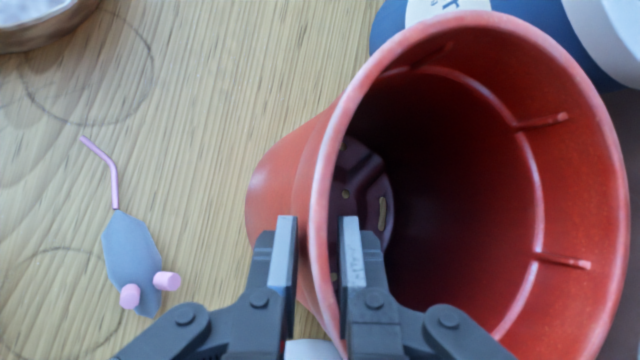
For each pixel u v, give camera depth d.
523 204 0.238
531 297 0.222
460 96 0.226
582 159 0.209
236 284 0.283
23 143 0.236
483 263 0.253
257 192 0.251
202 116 0.278
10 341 0.230
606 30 0.182
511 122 0.226
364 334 0.105
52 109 0.243
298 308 0.300
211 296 0.276
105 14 0.256
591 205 0.210
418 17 0.274
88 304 0.247
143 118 0.263
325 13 0.318
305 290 0.168
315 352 0.265
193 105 0.276
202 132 0.277
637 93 0.294
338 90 0.320
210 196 0.278
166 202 0.267
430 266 0.284
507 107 0.222
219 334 0.111
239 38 0.290
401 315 0.117
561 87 0.195
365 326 0.107
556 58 0.184
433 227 0.296
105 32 0.256
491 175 0.253
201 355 0.108
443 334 0.105
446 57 0.195
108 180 0.253
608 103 0.311
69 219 0.244
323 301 0.134
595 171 0.206
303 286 0.168
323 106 0.315
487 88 0.217
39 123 0.240
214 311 0.118
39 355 0.235
